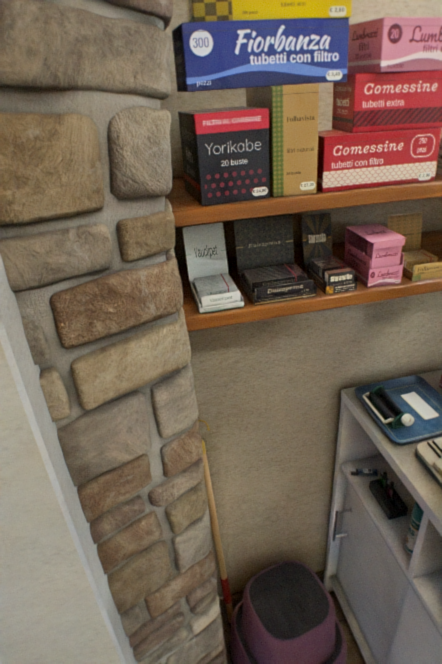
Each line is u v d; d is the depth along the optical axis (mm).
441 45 678
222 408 1253
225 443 1317
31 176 464
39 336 539
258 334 1163
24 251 489
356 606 1538
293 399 1294
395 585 1213
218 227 874
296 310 822
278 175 710
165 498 780
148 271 598
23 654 716
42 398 558
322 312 1174
